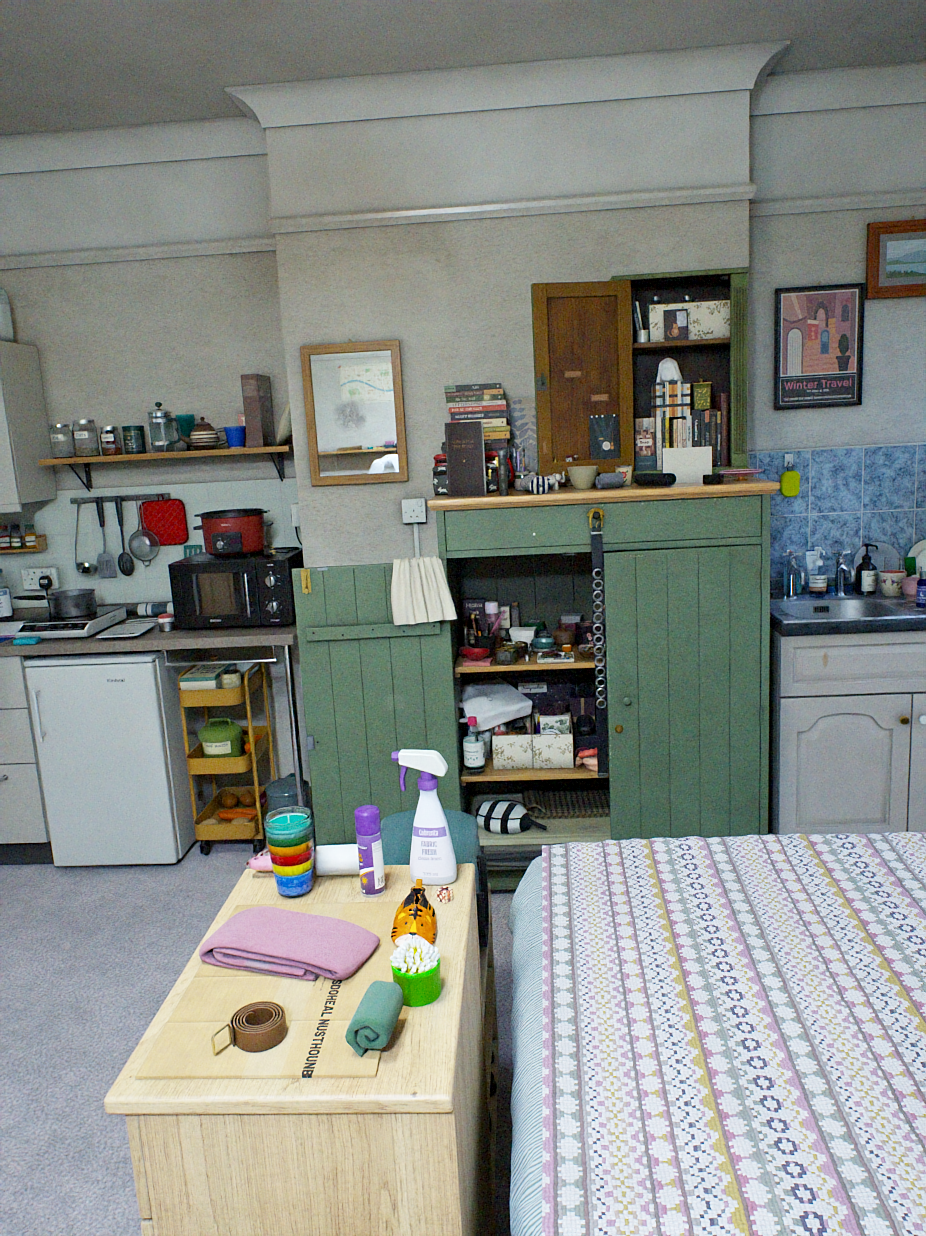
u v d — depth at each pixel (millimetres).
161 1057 1176
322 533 3507
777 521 3675
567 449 3132
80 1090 2356
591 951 1785
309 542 3517
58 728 3450
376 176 3251
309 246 3310
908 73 3292
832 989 1620
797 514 3666
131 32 2678
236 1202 1146
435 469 3120
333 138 3235
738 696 3014
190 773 3518
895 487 3622
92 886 3459
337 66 3007
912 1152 1253
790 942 1771
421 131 3214
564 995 1651
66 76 2965
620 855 2160
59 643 3403
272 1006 1221
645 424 3233
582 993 1655
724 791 3076
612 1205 1192
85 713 3432
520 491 3105
